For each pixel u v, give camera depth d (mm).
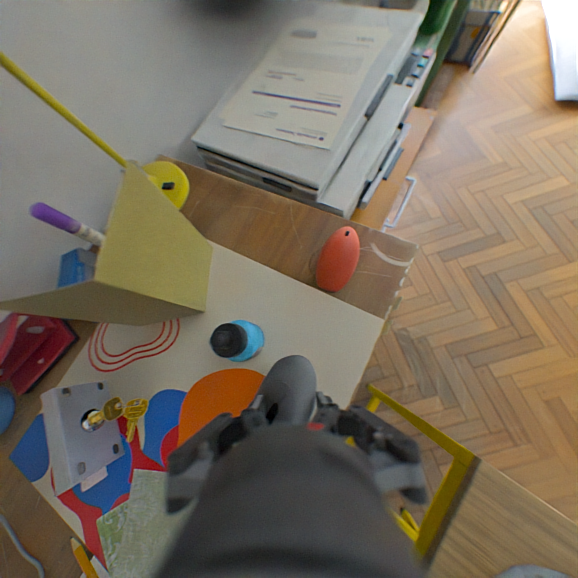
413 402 835
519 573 270
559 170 981
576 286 852
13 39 206
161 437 239
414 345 886
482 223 973
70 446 194
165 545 209
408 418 514
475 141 1085
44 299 140
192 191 328
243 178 372
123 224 147
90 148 293
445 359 856
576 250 885
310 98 330
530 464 736
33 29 213
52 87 240
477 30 1075
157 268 182
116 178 338
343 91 323
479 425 785
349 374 226
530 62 1156
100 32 254
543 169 994
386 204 423
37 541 233
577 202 933
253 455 59
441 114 1157
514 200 977
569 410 757
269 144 321
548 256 895
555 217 931
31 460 255
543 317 842
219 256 288
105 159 314
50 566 225
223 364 249
